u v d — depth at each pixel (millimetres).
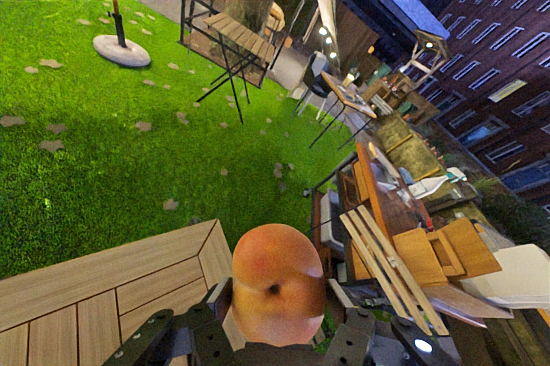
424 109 4389
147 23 2260
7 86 1042
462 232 523
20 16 1377
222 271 368
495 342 1898
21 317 224
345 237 969
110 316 261
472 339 1753
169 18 2637
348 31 7200
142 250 325
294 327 103
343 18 6897
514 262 553
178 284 322
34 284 244
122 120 1281
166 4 2895
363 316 86
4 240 706
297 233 129
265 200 1488
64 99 1165
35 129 986
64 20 1582
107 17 1909
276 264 109
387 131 4296
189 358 84
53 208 837
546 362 1600
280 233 123
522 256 544
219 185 1357
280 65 3996
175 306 302
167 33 2343
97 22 1786
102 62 1511
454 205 2587
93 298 263
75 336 236
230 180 1434
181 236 369
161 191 1128
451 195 2624
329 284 123
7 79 1061
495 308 564
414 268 601
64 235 801
